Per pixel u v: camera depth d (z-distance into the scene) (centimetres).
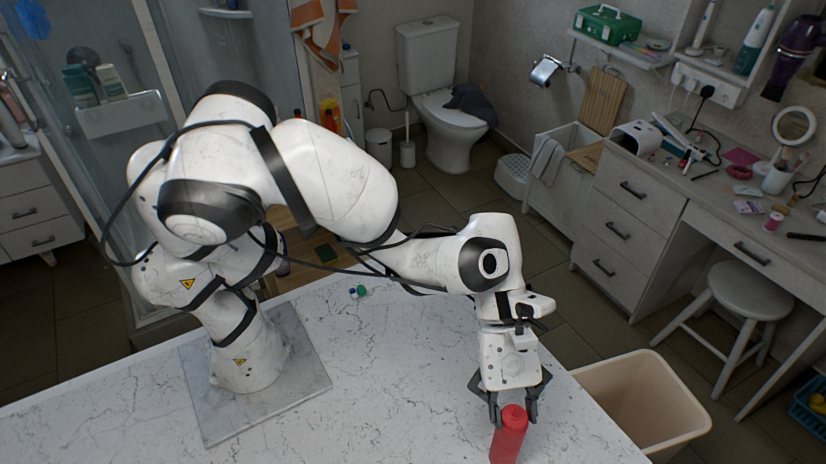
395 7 293.6
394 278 81.5
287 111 241.0
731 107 179.3
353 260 198.8
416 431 101.3
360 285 127.8
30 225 219.3
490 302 82.1
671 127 197.0
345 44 273.3
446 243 77.9
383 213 62.6
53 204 218.2
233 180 55.7
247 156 57.6
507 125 330.4
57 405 106.7
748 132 195.0
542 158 252.2
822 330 155.7
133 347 227.4
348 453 98.2
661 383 162.1
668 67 214.1
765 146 191.2
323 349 116.1
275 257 88.4
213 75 265.4
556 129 261.6
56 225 224.3
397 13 296.5
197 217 54.2
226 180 55.3
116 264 74.8
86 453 99.0
